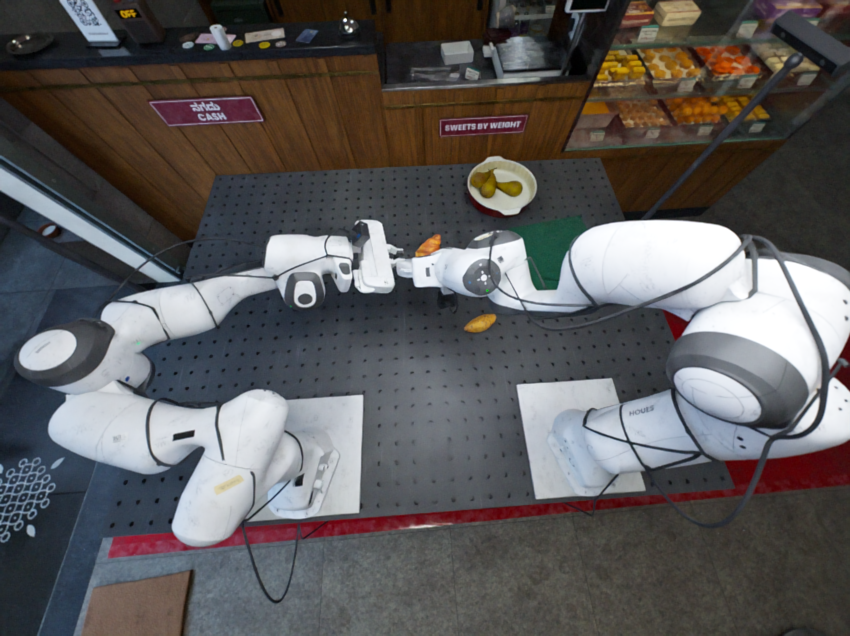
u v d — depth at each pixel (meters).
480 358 0.981
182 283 1.095
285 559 1.393
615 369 0.967
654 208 0.999
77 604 1.327
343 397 0.920
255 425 0.534
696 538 1.427
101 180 1.539
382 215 1.230
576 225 1.204
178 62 1.109
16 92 1.164
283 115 1.325
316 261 0.666
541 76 1.393
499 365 0.972
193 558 1.394
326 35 1.136
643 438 0.494
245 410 0.540
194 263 1.130
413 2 2.474
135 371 0.593
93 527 1.443
